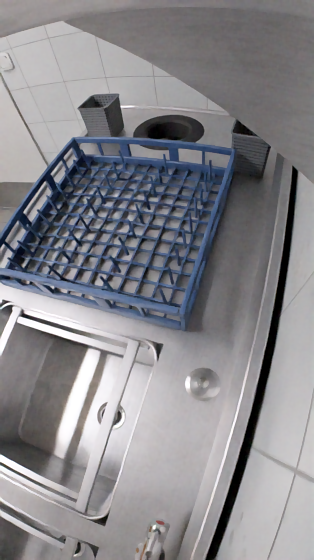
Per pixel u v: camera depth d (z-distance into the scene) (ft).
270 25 0.291
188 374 1.747
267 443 0.887
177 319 1.871
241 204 2.181
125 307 1.919
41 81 2.596
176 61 0.404
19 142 3.921
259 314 1.231
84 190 2.302
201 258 1.642
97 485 2.067
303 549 0.390
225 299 1.901
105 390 2.617
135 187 2.310
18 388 2.425
